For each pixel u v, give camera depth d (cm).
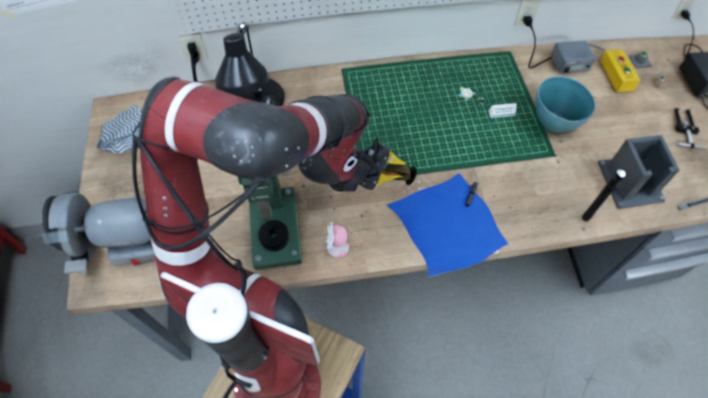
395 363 212.7
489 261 233.8
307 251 140.7
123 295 135.4
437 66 172.0
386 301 226.0
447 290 227.7
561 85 156.6
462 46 175.5
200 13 145.1
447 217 144.6
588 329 216.5
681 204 144.6
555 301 223.4
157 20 147.5
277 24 156.4
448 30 168.0
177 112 68.5
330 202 147.9
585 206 145.2
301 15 151.6
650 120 160.2
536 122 159.8
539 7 163.0
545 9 164.0
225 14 147.0
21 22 137.8
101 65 158.9
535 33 173.6
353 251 140.4
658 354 209.2
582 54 165.4
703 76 158.8
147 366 213.6
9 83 157.4
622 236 143.2
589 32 175.6
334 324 221.6
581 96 154.6
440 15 161.8
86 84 164.8
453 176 151.1
